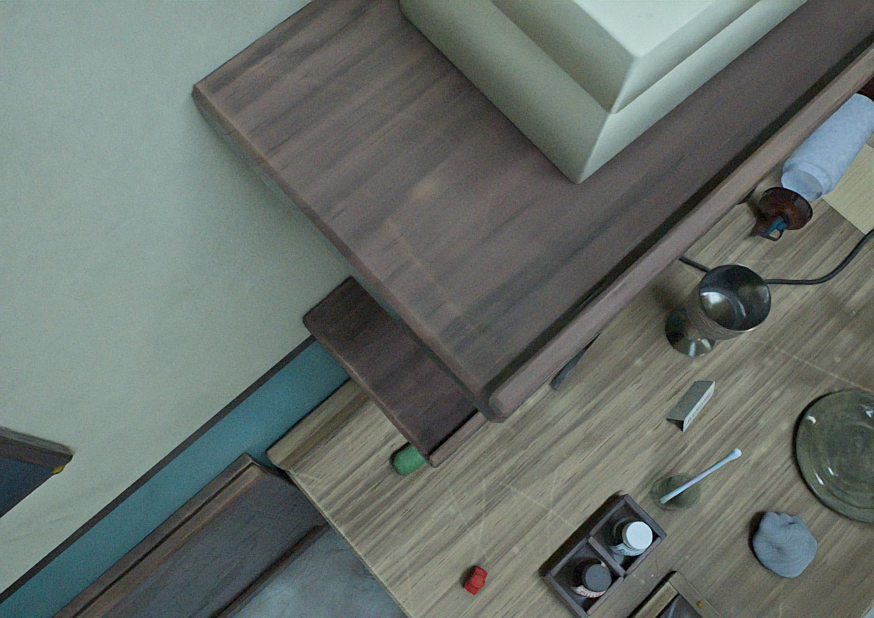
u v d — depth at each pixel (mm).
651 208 269
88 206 299
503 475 866
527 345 253
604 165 274
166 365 466
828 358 913
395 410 547
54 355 365
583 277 260
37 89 239
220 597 1344
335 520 849
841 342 919
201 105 283
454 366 252
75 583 679
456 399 550
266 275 471
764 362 910
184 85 286
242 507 887
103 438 481
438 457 525
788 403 895
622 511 847
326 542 1660
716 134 278
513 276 260
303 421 813
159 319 414
